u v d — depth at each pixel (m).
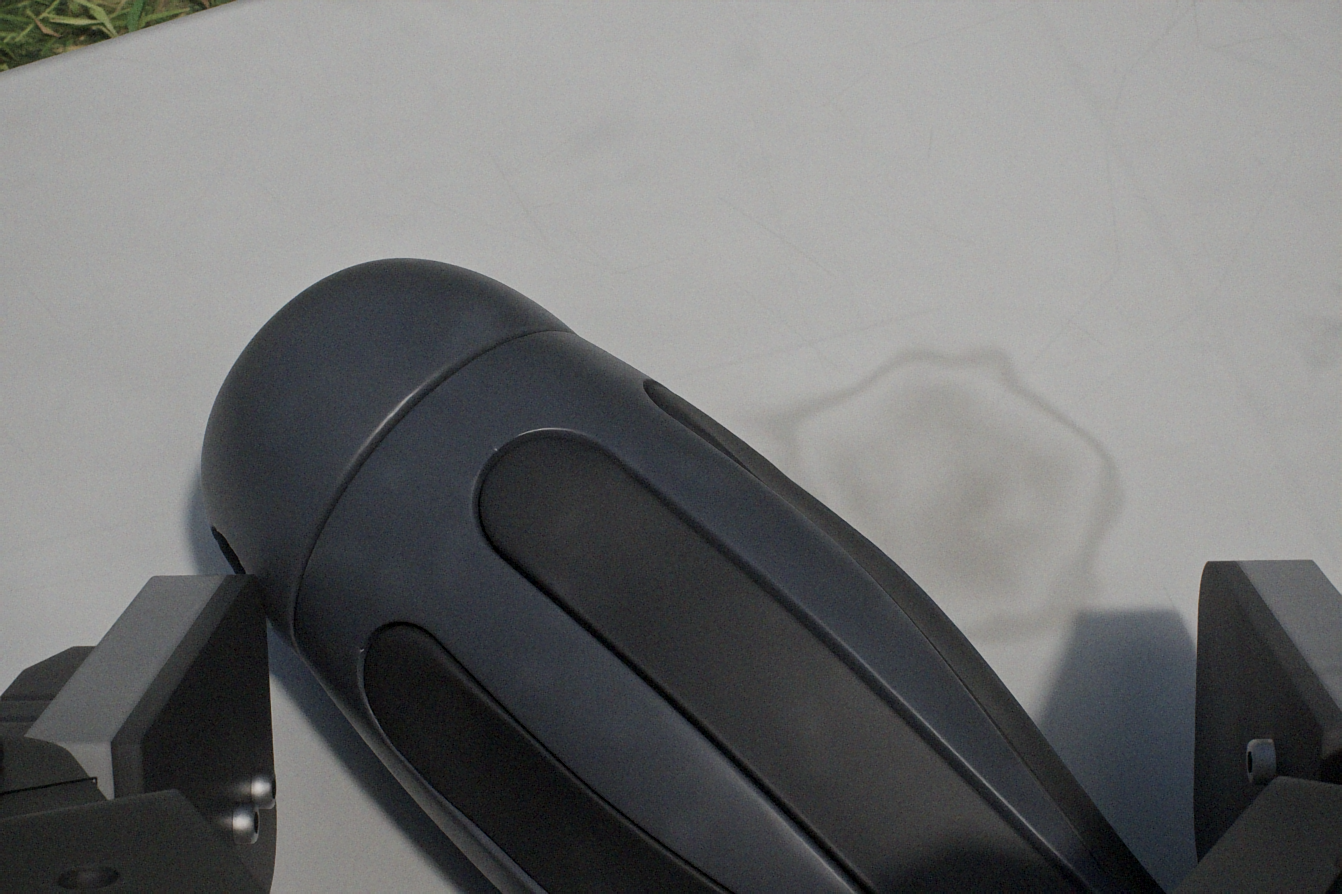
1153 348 0.205
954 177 0.215
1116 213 0.212
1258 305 0.206
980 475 0.200
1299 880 0.102
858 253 0.211
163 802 0.114
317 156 0.220
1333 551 0.194
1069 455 0.200
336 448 0.169
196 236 0.217
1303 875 0.103
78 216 0.219
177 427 0.207
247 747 0.170
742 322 0.209
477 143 0.220
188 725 0.153
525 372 0.170
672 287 0.211
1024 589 0.194
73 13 1.230
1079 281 0.209
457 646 0.162
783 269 0.211
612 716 0.157
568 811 0.160
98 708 0.146
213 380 0.209
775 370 0.206
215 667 0.161
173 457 0.206
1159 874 0.182
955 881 0.154
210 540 0.201
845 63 0.222
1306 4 0.222
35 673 0.166
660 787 0.155
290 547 0.171
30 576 0.201
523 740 0.160
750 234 0.213
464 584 0.163
